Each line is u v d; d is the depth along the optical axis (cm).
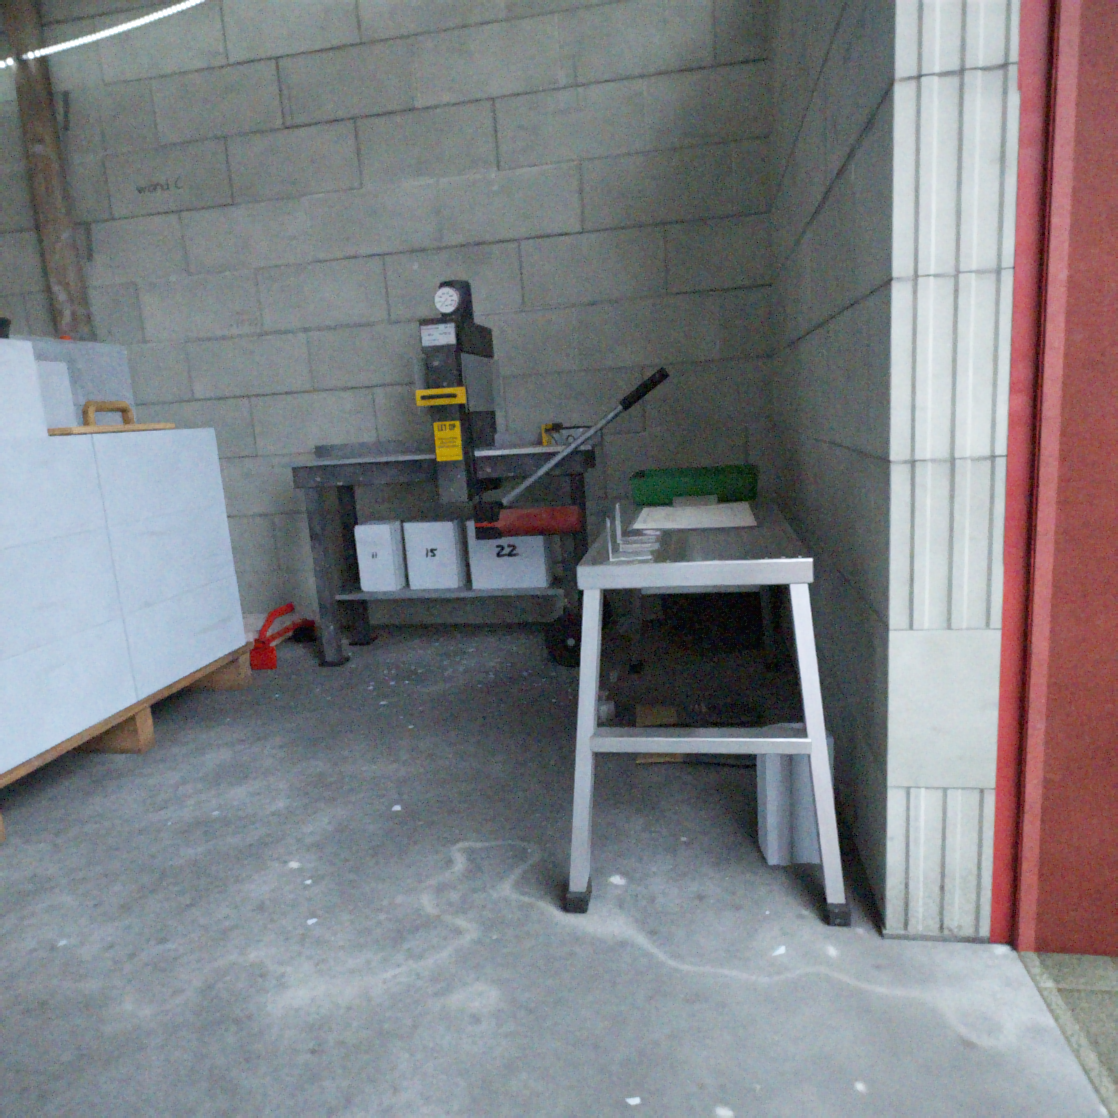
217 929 114.1
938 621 94.1
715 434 243.4
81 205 264.5
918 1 82.4
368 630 257.7
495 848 130.4
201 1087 86.7
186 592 197.7
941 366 88.7
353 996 98.9
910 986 94.3
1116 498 86.8
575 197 237.1
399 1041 91.2
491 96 235.7
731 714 175.1
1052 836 95.1
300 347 260.9
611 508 253.4
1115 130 80.3
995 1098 78.8
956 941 101.0
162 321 267.5
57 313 265.6
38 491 154.6
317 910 117.0
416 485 263.2
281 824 143.2
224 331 264.3
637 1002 94.7
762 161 226.5
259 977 103.5
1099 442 86.0
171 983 103.5
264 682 224.7
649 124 229.8
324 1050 90.6
